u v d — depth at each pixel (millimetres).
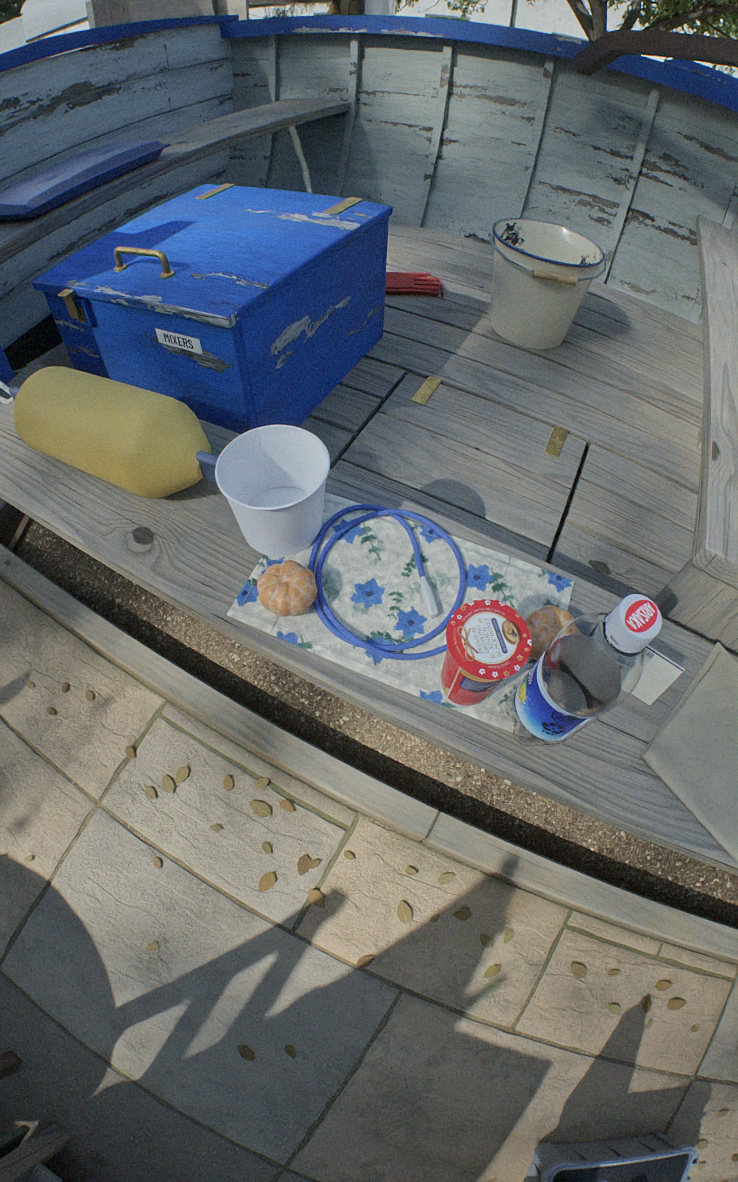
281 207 807
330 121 1345
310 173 1497
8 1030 835
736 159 904
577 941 1032
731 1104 705
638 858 1111
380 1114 809
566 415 963
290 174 1520
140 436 527
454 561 577
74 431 550
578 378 1033
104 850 1135
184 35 1019
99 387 562
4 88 718
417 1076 865
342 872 1141
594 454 911
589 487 866
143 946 1015
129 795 1216
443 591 558
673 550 801
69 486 638
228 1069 863
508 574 570
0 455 675
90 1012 904
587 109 1020
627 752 469
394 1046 911
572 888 1020
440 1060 887
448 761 1254
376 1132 781
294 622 537
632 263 1267
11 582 1452
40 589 1408
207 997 961
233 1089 833
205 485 636
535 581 565
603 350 1101
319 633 531
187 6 1947
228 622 540
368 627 535
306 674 522
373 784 1158
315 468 569
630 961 990
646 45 633
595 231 1274
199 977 986
